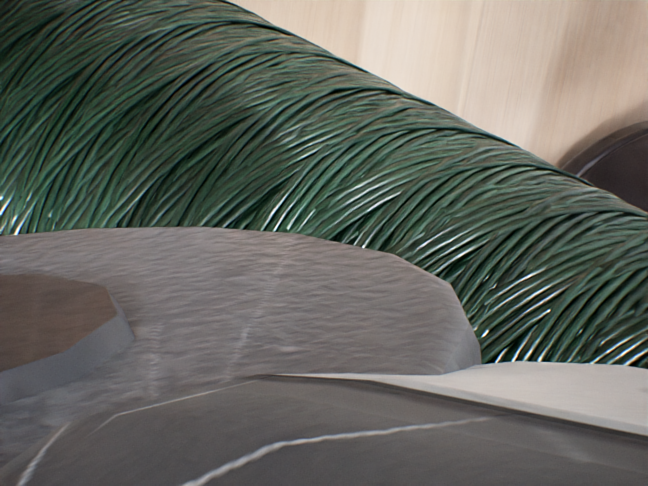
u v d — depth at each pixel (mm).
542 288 149
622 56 300
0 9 195
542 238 154
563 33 286
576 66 292
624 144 297
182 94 177
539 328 146
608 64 298
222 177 168
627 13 296
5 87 187
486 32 273
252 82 178
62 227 176
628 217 161
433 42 266
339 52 253
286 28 244
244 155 169
